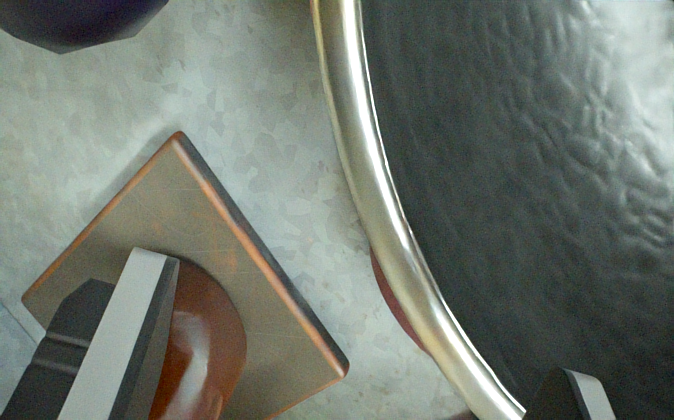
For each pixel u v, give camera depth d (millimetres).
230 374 301
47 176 334
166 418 253
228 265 305
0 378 374
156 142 301
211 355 286
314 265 304
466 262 166
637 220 204
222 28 264
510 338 164
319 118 268
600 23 204
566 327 180
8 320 392
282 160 283
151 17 181
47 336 77
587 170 204
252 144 285
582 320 184
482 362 139
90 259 334
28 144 328
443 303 135
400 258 130
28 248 364
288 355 319
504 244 181
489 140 187
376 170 124
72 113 310
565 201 199
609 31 205
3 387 373
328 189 283
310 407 348
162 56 279
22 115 321
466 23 181
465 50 181
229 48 267
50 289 355
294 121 273
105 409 67
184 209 298
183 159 286
